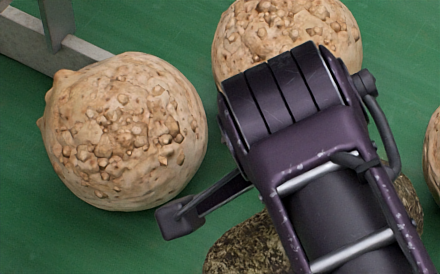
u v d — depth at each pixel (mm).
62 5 927
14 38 978
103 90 843
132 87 846
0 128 972
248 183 682
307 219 575
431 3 1067
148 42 1027
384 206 556
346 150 577
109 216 933
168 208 654
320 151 577
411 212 860
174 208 653
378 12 1058
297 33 878
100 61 903
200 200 648
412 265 539
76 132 839
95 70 861
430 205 954
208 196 671
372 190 566
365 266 550
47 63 982
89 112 837
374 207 574
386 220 573
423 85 1018
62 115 842
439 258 928
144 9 1046
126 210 894
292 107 594
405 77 1021
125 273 907
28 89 994
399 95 1011
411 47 1039
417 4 1066
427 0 1069
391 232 553
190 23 1041
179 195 946
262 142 588
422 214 881
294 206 584
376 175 565
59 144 854
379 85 1015
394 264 552
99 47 1021
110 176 851
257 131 594
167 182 873
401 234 547
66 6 934
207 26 1040
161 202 896
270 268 824
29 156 959
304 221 577
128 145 839
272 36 880
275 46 880
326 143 578
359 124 585
